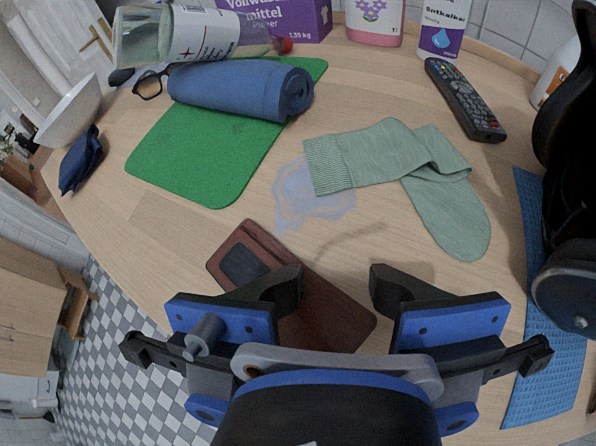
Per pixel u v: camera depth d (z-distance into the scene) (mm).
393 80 248
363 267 159
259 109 202
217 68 206
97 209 240
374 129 206
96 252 209
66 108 273
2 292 451
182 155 237
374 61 275
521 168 166
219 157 224
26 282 615
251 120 241
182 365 66
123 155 278
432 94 228
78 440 645
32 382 573
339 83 256
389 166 187
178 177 223
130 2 441
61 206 272
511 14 176
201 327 61
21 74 848
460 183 170
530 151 172
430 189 172
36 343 637
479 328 54
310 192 192
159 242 197
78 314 1009
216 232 191
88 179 279
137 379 913
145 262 190
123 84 453
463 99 192
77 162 250
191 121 265
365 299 149
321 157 203
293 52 317
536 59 214
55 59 596
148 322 1061
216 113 261
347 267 161
